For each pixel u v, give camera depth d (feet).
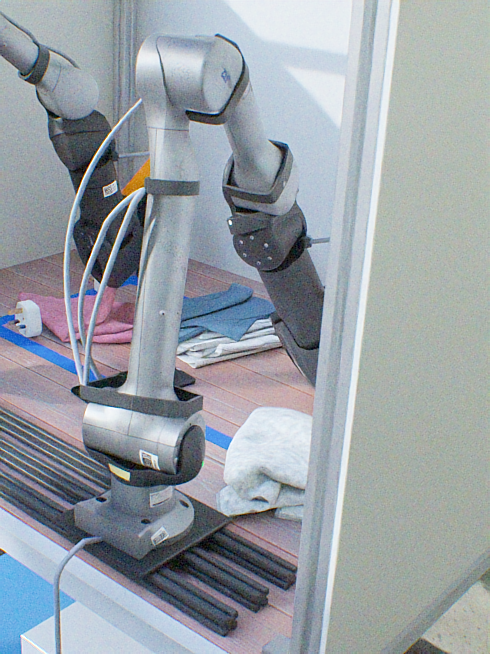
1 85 5.289
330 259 2.194
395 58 1.956
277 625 2.942
